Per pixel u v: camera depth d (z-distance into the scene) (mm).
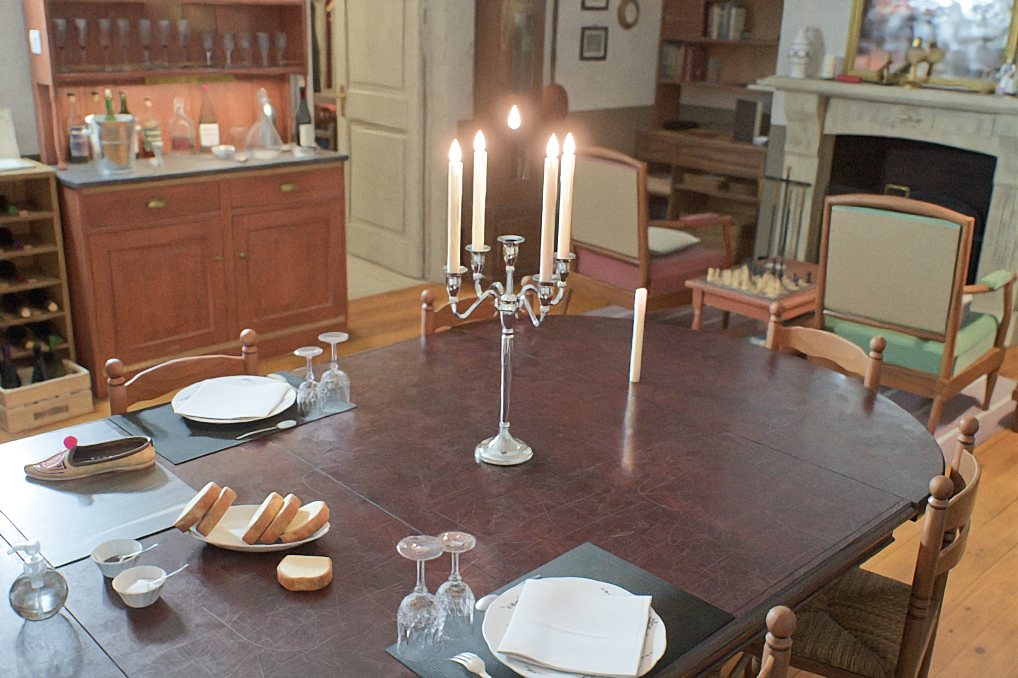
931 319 3811
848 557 1757
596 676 1379
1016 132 4928
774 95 6047
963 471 2063
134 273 4158
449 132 5723
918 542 3294
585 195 4914
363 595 1582
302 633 1484
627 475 2006
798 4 5816
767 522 1843
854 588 2210
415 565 1669
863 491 1971
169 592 1574
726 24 6420
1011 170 5049
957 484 2098
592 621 1507
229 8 4608
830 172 5957
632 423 2250
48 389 3931
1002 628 2852
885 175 6098
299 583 1583
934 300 3776
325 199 4712
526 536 1769
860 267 3922
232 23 4637
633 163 4575
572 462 2054
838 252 3960
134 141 4080
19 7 4032
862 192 6101
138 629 1481
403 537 1753
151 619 1506
